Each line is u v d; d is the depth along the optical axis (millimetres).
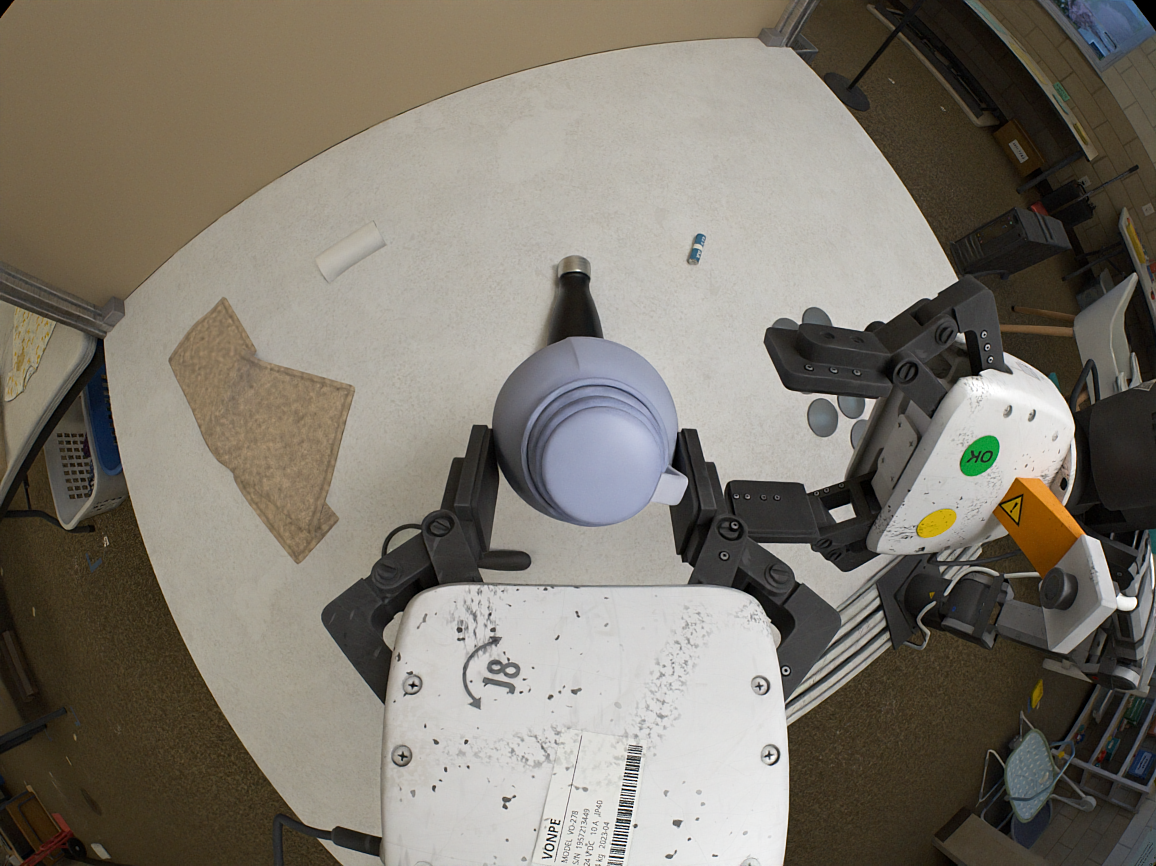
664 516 577
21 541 1035
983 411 120
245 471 514
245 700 508
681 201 610
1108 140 808
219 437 505
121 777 1001
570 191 598
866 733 1310
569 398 127
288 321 554
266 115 432
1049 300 1582
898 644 556
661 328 593
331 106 493
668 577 572
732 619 108
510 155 596
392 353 564
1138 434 82
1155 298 907
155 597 1139
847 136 658
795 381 130
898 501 156
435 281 574
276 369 545
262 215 560
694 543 147
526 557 544
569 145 604
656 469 115
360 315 563
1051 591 100
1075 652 240
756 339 603
